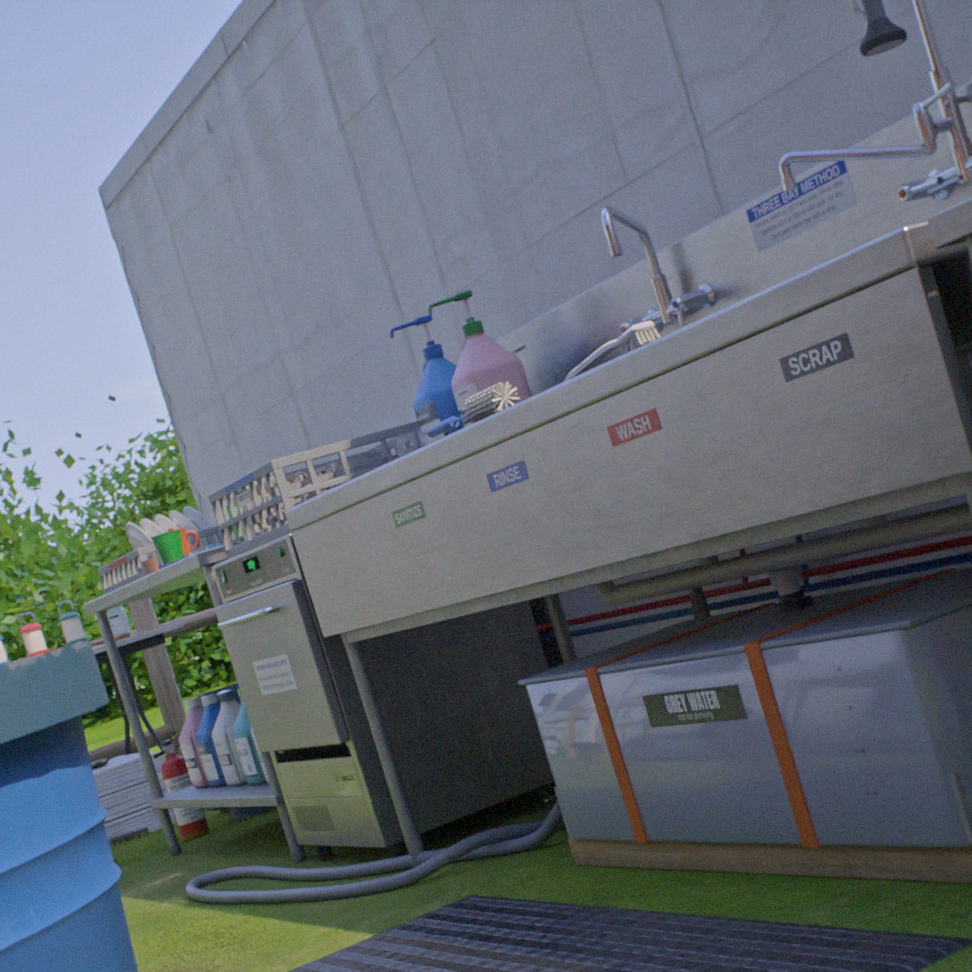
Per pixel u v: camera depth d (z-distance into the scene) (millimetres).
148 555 5531
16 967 992
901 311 2203
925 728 2521
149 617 7824
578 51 3893
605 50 3813
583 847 3551
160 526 5771
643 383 2732
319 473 4521
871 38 2605
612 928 2938
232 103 5542
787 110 3367
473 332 4032
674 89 3646
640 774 3245
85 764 1125
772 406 2475
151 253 6546
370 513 3738
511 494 3190
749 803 2962
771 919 2709
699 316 3609
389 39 4589
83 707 1071
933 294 2208
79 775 1102
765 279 3397
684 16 3551
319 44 4930
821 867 2861
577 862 3592
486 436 3200
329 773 4416
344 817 4413
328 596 4066
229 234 5862
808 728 2760
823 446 2405
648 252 3625
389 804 4252
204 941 4091
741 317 2472
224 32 5467
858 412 2325
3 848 998
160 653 7830
